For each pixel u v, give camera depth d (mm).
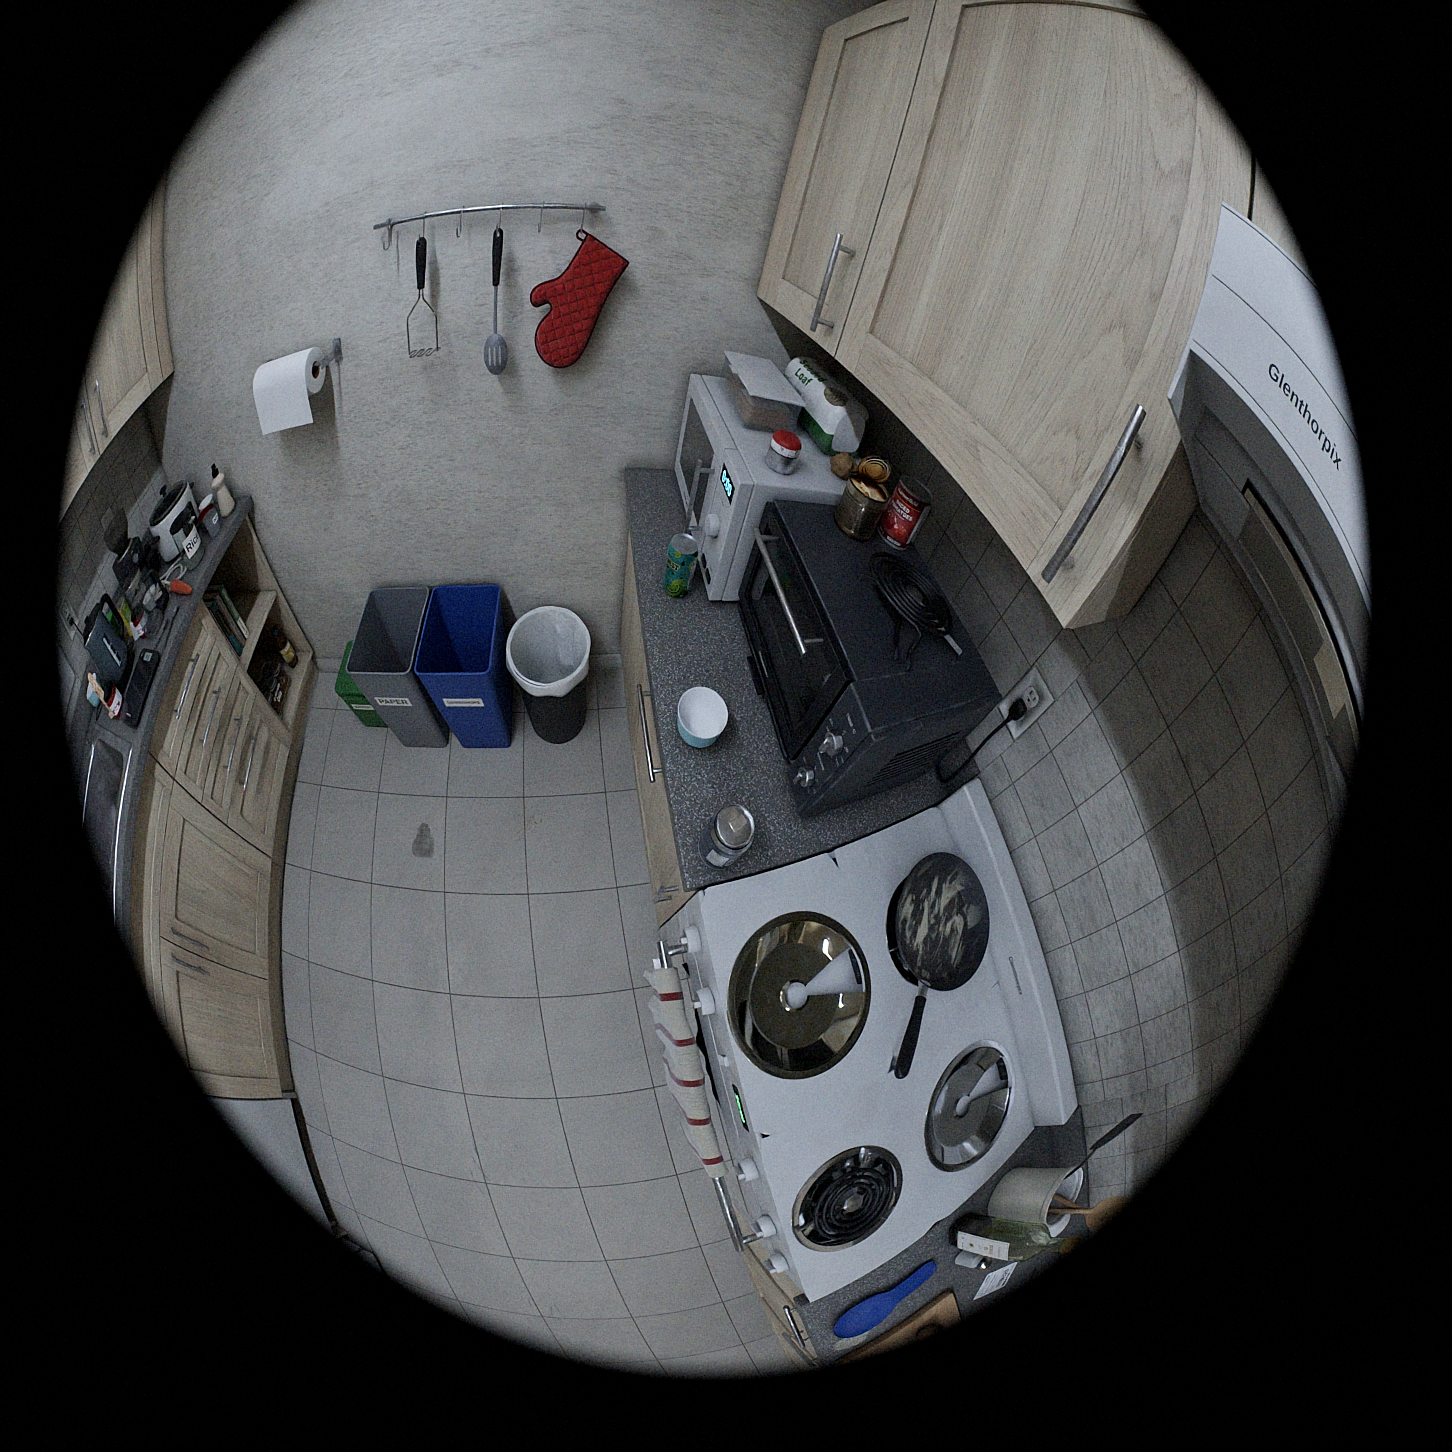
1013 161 242
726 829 516
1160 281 136
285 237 383
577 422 1076
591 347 948
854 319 589
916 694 537
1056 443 298
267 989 382
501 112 480
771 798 681
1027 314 300
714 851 525
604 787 1494
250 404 582
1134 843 333
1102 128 112
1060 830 485
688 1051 499
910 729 496
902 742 518
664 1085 848
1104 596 288
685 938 553
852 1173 255
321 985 602
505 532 1238
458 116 443
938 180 361
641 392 1071
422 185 520
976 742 707
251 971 347
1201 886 182
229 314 377
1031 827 549
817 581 638
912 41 275
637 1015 994
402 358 776
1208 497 206
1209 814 206
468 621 1389
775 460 773
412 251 616
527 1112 662
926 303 443
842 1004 480
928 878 599
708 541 917
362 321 660
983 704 556
